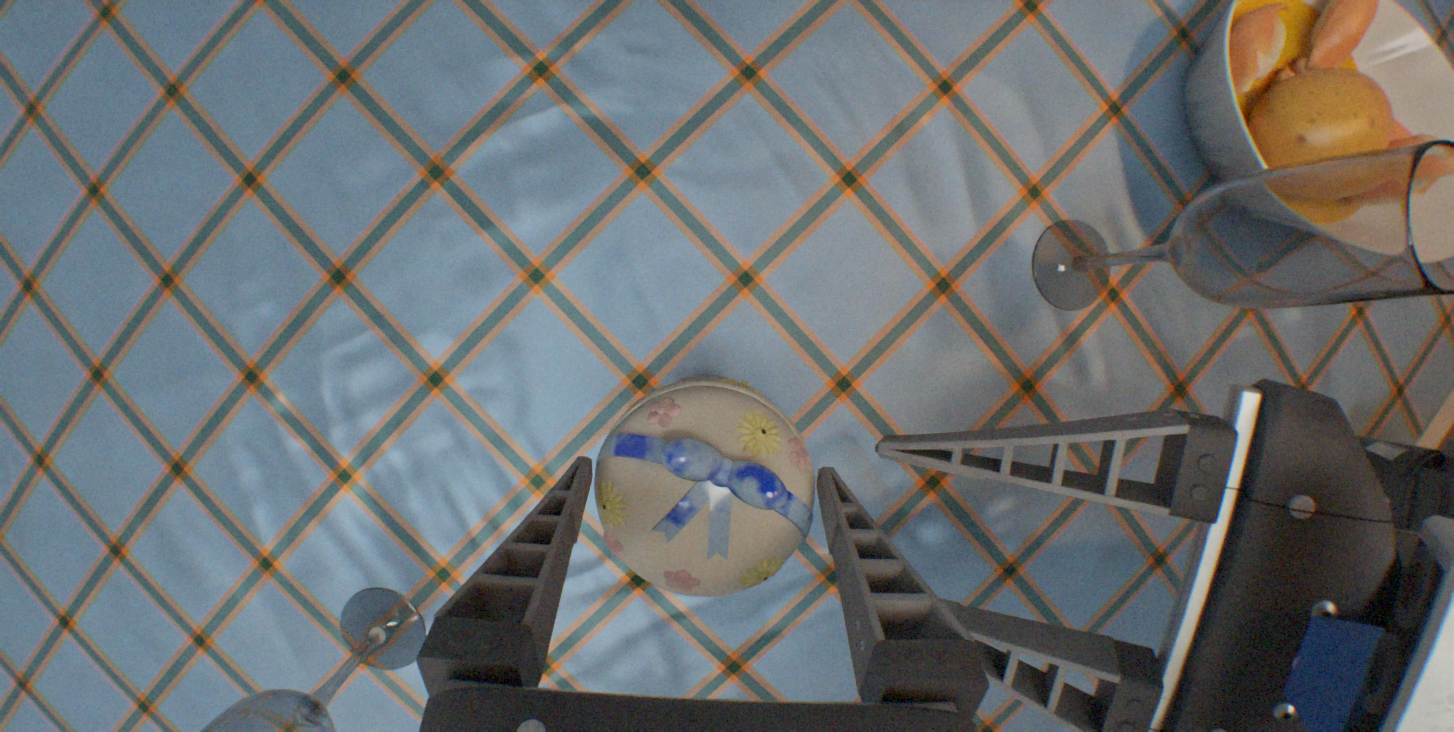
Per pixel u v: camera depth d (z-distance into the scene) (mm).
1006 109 349
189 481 354
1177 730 139
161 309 343
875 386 362
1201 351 368
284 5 328
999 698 386
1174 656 144
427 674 132
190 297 343
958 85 347
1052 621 382
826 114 346
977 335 361
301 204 340
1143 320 364
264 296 345
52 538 354
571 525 184
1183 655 143
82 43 323
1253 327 368
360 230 343
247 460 354
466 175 343
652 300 353
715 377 278
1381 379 376
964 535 373
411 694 372
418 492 359
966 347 362
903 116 347
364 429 355
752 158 347
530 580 153
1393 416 380
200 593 361
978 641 184
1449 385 380
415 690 372
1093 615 383
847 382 361
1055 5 343
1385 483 306
